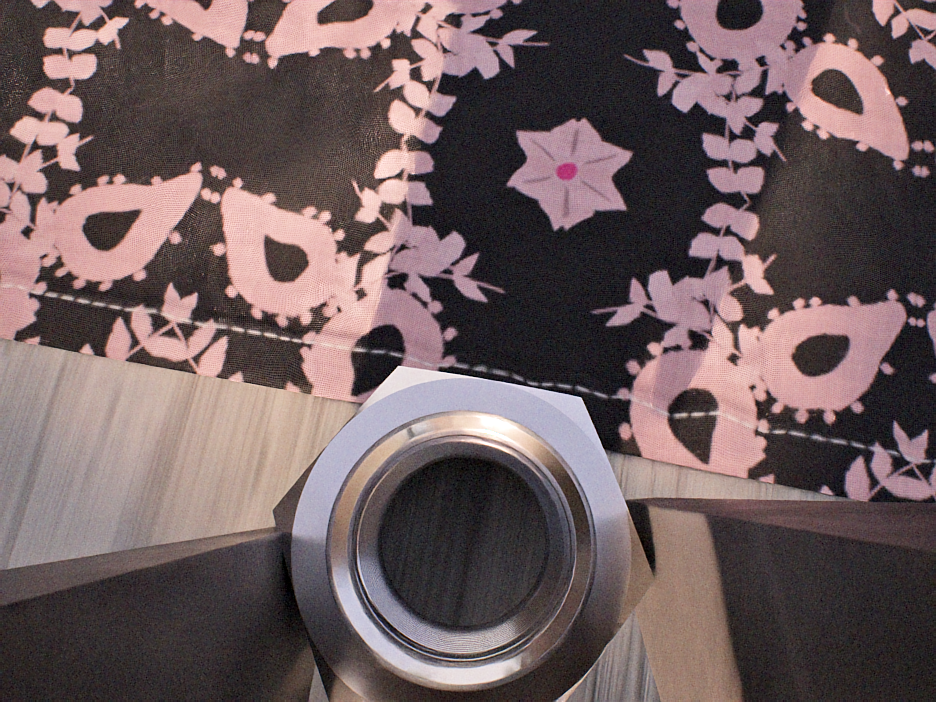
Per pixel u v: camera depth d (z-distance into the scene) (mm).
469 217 134
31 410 126
